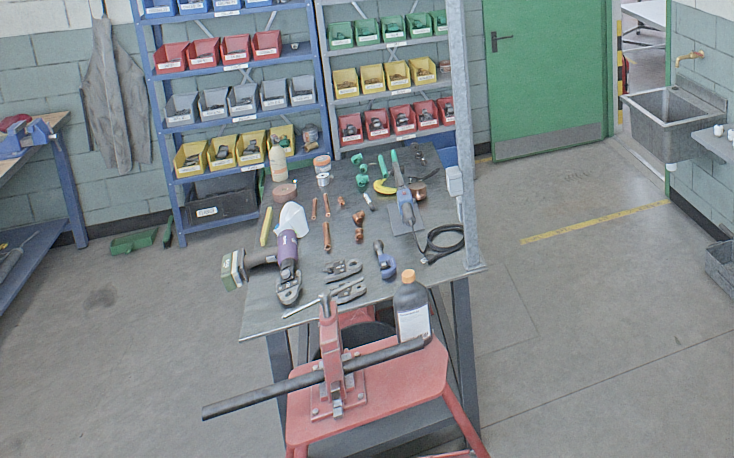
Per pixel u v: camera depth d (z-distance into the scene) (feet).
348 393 5.179
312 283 6.668
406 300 5.546
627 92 16.837
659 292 10.245
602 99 15.692
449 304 10.153
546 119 15.220
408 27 13.347
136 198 12.585
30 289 10.942
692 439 7.610
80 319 10.135
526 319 9.747
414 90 13.232
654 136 10.873
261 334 5.958
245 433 7.930
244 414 8.212
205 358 9.203
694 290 10.260
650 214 12.539
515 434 7.769
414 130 13.489
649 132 11.034
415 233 7.521
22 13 11.226
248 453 7.651
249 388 8.629
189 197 12.247
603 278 10.647
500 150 14.931
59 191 12.023
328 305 5.070
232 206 12.297
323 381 5.167
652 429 7.766
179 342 9.544
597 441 7.632
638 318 9.676
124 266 11.498
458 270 6.792
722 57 10.719
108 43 11.485
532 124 15.107
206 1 11.441
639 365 8.766
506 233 12.075
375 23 13.273
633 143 15.767
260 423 8.067
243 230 12.530
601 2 15.317
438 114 14.326
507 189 13.738
